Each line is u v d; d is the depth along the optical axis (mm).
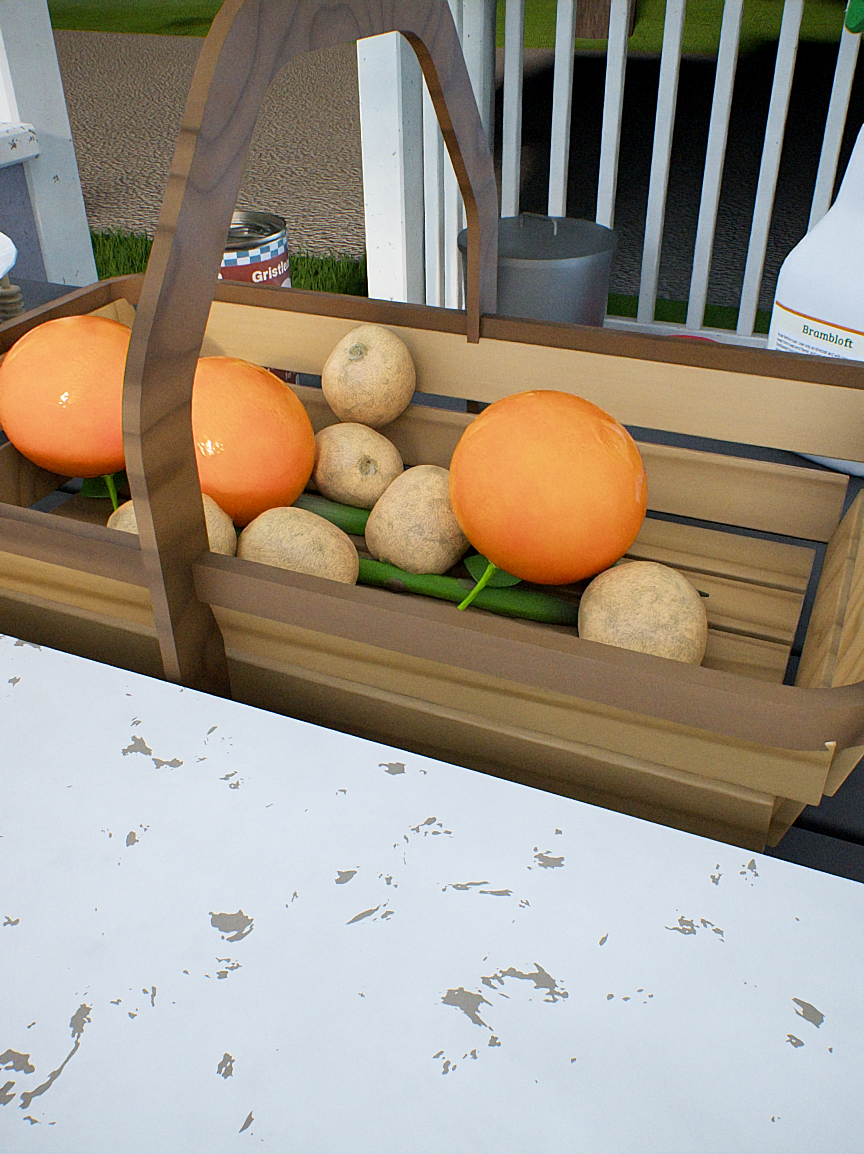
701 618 383
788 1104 210
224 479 442
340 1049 221
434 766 293
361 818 277
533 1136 205
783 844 359
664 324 2495
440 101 423
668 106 2241
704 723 276
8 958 241
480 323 511
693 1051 220
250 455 441
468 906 252
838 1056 218
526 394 404
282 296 549
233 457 439
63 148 1248
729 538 488
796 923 246
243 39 293
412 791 285
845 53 2064
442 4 402
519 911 250
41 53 1188
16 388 461
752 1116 208
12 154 1142
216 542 412
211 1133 206
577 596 452
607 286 2264
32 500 514
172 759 297
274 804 281
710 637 423
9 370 466
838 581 400
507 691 308
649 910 250
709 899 253
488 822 275
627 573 391
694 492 491
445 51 413
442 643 299
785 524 478
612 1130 206
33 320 520
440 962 239
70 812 280
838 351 560
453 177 2404
